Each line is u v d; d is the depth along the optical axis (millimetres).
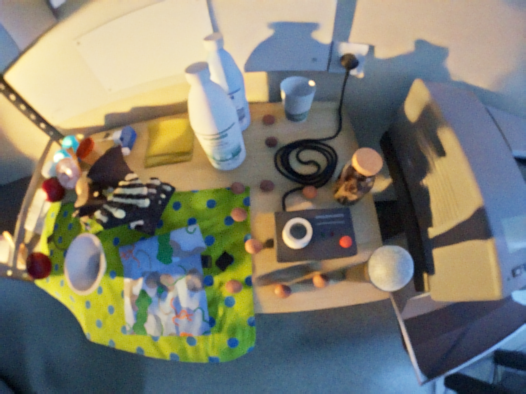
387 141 538
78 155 414
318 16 289
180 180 431
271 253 369
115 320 318
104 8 203
